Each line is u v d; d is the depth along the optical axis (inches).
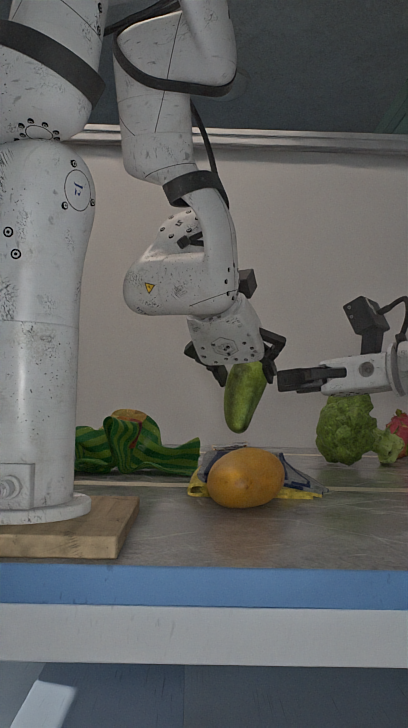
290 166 66.87
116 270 65.83
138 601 17.09
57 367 20.55
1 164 20.22
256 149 66.60
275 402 65.34
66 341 20.90
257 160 66.83
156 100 28.31
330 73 141.49
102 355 65.28
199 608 17.50
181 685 42.11
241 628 17.49
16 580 17.06
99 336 65.39
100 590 17.09
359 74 141.62
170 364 65.36
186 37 26.92
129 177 66.45
